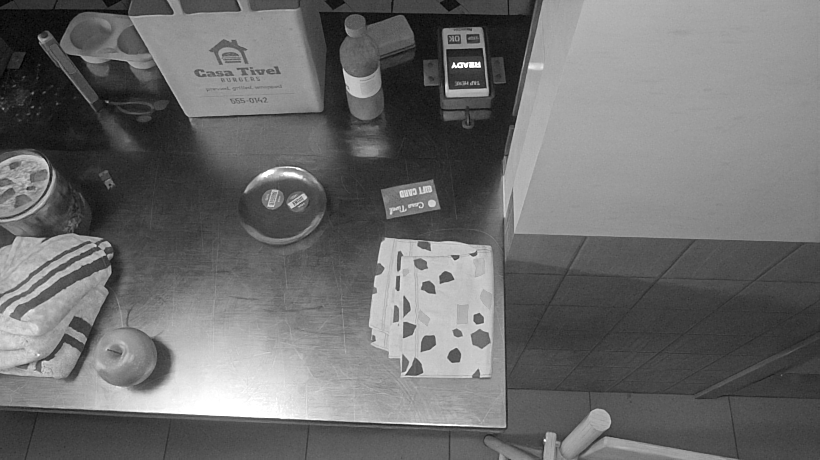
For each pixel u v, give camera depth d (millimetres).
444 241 961
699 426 1766
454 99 1091
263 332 919
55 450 1771
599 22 506
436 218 991
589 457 1021
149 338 870
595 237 873
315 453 1756
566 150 678
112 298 946
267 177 1013
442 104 1105
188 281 955
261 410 872
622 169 708
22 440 1784
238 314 931
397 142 1092
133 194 1020
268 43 954
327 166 1035
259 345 911
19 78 1169
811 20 492
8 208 876
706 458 885
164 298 944
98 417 1808
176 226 994
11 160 911
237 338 916
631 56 540
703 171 704
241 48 962
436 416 865
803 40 512
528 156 760
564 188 752
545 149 678
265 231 984
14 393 888
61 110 1136
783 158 673
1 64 1165
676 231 845
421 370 889
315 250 972
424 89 1138
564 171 717
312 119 1116
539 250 921
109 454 1764
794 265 932
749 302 1085
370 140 1095
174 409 875
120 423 1800
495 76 1143
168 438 1780
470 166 1030
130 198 1017
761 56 532
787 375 1541
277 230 985
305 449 1761
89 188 1027
